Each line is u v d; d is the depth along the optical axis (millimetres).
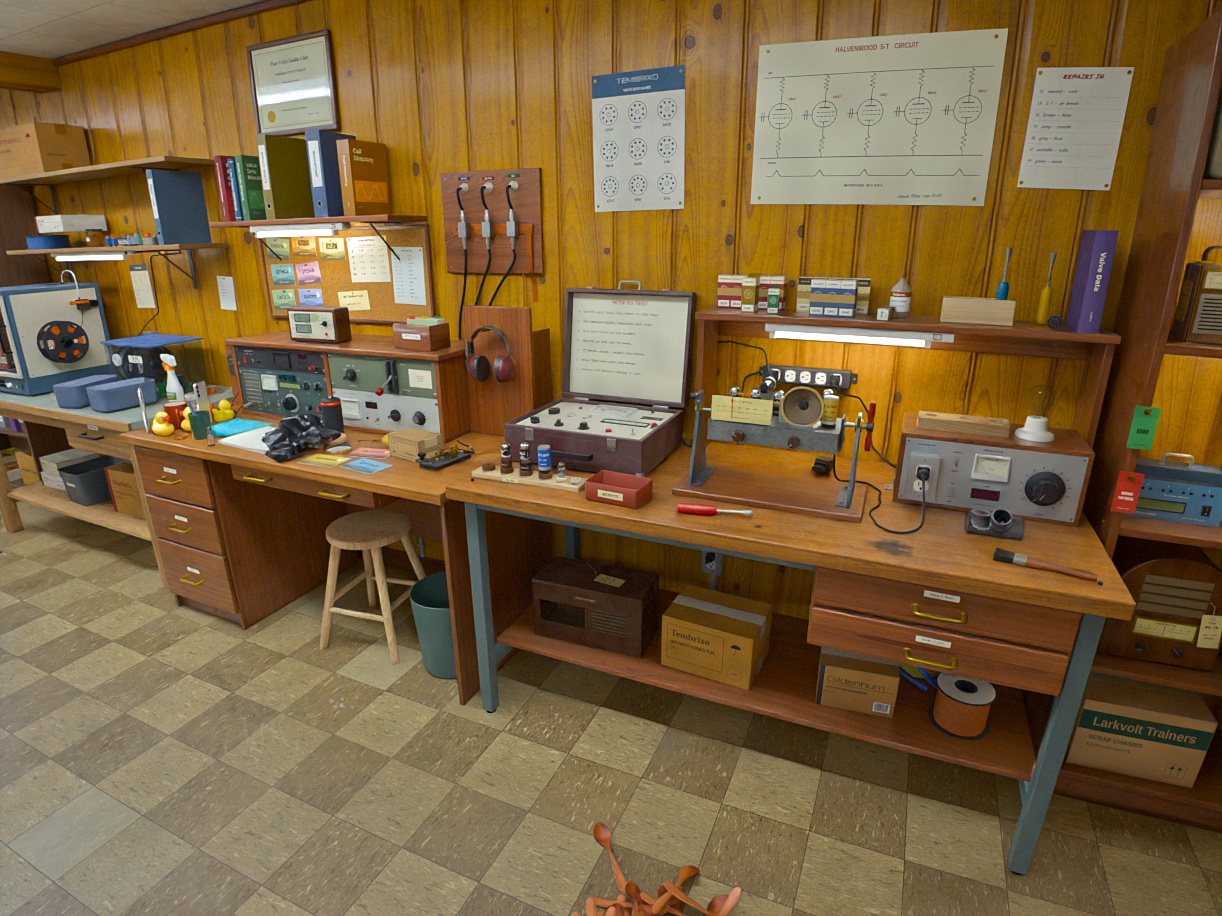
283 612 2627
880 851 1581
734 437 1630
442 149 2283
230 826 1647
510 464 1837
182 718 2028
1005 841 1593
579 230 2168
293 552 2676
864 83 1714
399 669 2284
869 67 1698
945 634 1390
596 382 2241
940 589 1366
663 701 2126
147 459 2405
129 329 3324
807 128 1803
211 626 2525
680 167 1974
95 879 1484
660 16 1870
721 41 1826
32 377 2944
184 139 2773
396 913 1436
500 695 2156
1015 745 1615
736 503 1664
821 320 1750
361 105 2362
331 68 2348
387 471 1999
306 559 2744
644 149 2001
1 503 3262
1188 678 1515
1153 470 1503
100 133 2988
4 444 4136
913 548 1427
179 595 2651
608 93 1994
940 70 1636
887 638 1445
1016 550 1411
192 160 2616
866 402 1961
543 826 1666
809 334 1796
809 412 1586
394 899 1468
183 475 2336
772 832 1643
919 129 1695
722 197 1954
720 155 1921
